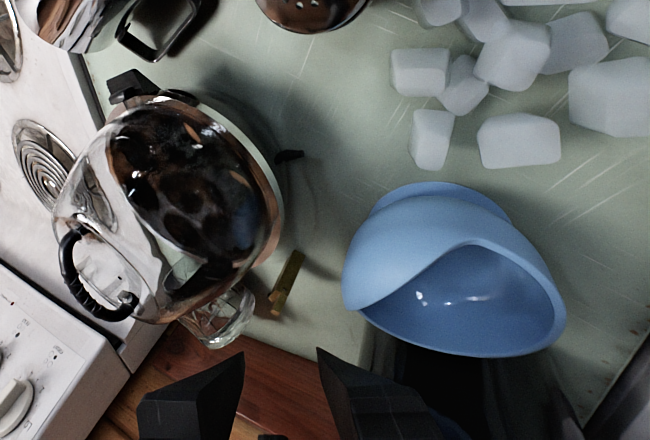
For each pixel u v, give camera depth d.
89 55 0.325
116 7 0.196
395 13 0.174
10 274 0.512
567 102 0.150
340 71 0.206
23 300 0.457
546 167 0.167
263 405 0.357
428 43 0.172
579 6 0.133
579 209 0.168
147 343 0.437
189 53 0.261
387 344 0.237
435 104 0.185
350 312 0.310
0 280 0.505
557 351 0.215
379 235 0.181
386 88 0.196
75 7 0.188
